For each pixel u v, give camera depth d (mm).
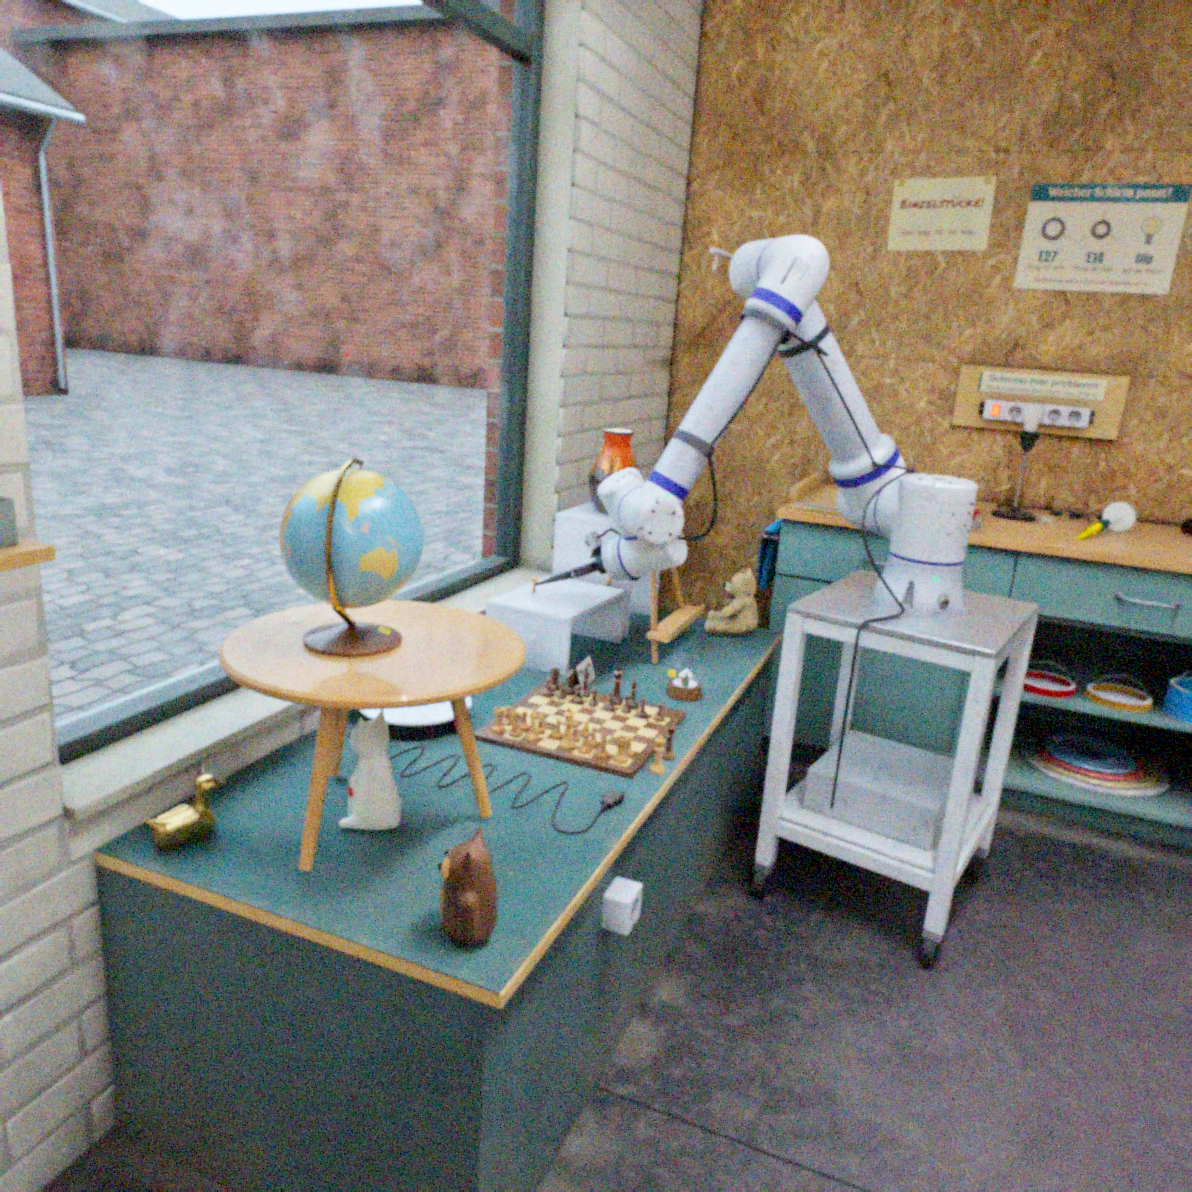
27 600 1207
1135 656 3030
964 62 2857
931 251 3008
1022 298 2940
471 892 1167
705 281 3303
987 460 3085
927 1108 1647
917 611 2022
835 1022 1838
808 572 2761
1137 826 2634
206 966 1316
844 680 2458
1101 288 2851
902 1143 1571
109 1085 1478
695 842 2073
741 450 3391
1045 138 2822
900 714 2761
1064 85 2775
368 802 1433
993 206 2914
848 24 2953
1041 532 2637
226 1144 1391
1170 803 2638
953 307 3020
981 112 2870
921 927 2158
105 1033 1448
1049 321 2926
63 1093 1393
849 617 1981
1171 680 2594
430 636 1434
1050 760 2803
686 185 3248
